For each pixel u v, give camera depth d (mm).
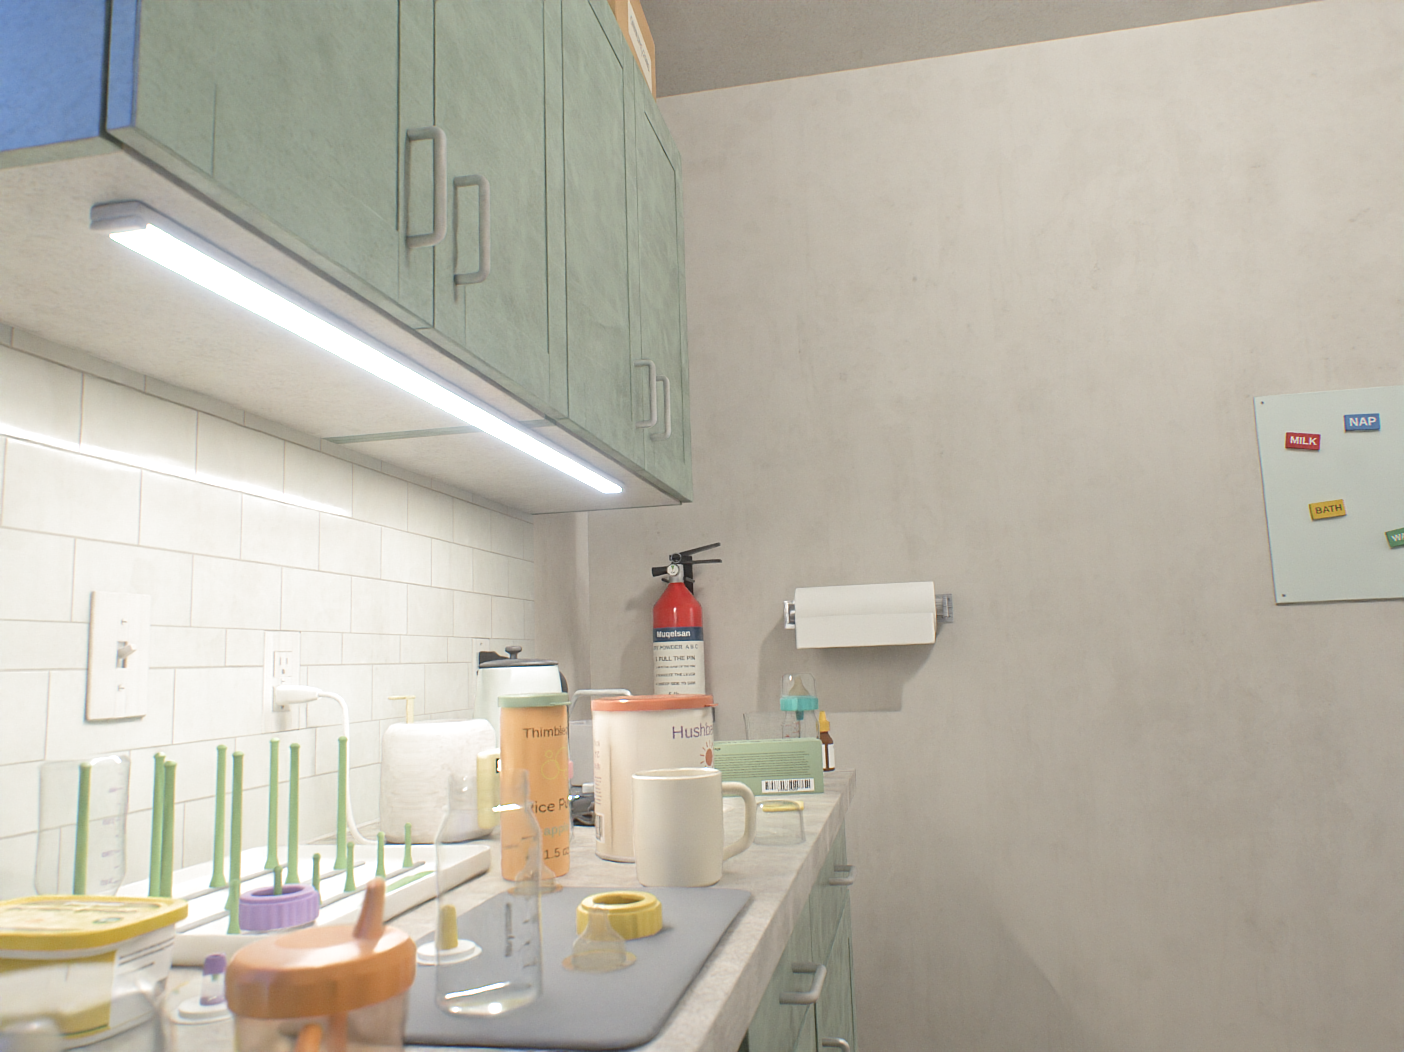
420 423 1228
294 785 926
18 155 575
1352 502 2018
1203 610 2054
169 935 607
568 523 2208
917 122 2304
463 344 956
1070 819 2054
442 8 957
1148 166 2189
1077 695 2081
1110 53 2236
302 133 718
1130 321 2155
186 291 785
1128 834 2029
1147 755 2041
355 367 995
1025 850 2063
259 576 1148
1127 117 2211
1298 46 2158
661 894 847
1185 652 2051
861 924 2108
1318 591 2009
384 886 436
